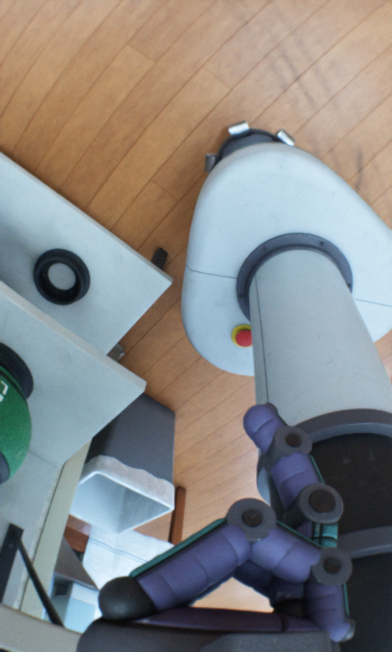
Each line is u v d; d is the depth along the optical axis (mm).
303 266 499
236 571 84
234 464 1299
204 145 722
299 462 102
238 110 674
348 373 326
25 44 589
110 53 612
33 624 129
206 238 567
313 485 96
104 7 548
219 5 542
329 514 88
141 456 942
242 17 555
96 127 708
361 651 148
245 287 599
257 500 83
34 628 127
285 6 530
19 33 571
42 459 654
